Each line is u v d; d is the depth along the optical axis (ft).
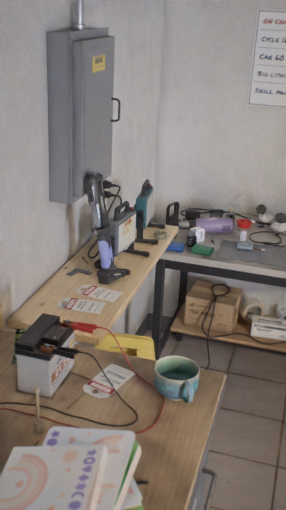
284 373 10.251
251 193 9.899
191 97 9.606
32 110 5.511
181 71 9.502
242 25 9.000
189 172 10.070
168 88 9.658
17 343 4.465
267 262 8.212
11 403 4.495
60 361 4.657
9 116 5.120
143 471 3.916
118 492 3.399
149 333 11.273
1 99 4.949
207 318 9.810
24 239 5.761
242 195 9.954
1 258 5.372
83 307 5.891
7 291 5.584
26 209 5.704
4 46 4.867
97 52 5.916
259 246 8.727
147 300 11.095
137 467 3.947
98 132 6.286
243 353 10.773
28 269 5.950
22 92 5.276
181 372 4.795
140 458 4.024
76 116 5.807
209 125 9.687
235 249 8.587
